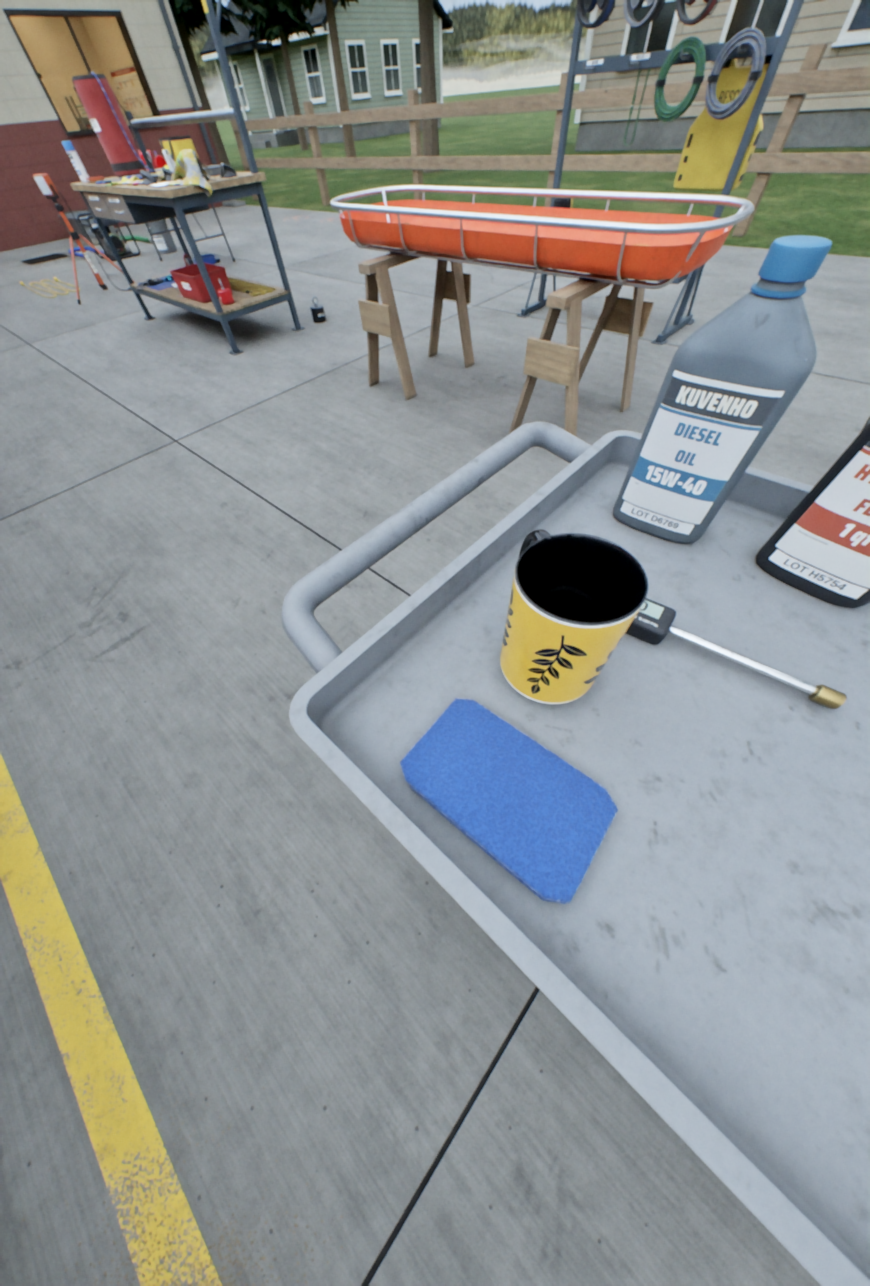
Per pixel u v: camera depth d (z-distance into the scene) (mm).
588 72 2319
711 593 384
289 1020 816
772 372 290
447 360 2773
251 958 880
